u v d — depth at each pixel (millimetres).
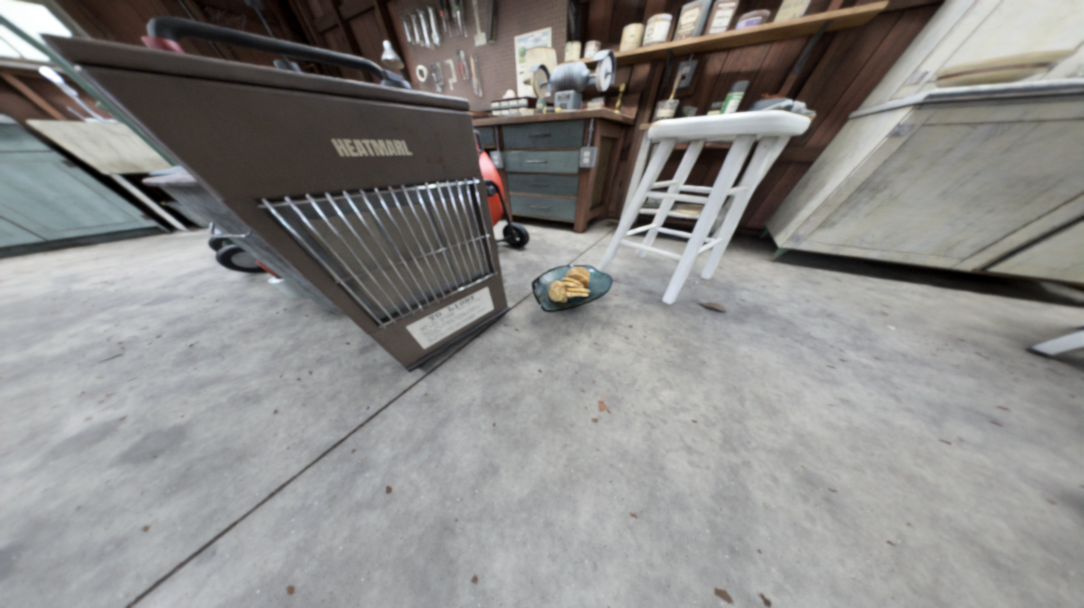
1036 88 635
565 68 1188
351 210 374
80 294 1049
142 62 197
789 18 995
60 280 1171
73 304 979
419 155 388
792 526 382
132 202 1946
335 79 281
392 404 574
